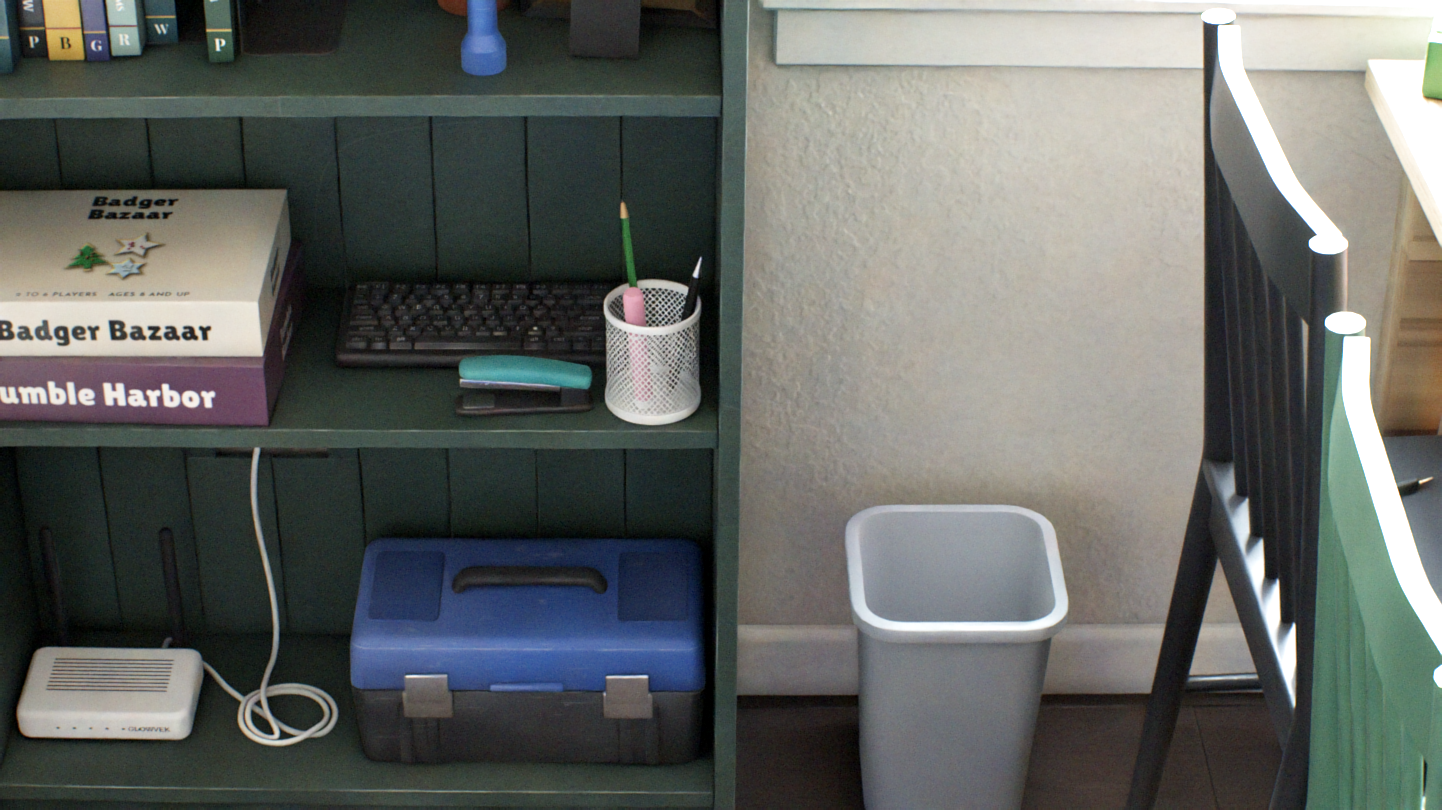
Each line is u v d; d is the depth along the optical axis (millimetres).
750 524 2703
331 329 2456
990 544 2640
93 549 2683
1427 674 1483
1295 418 1984
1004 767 2579
